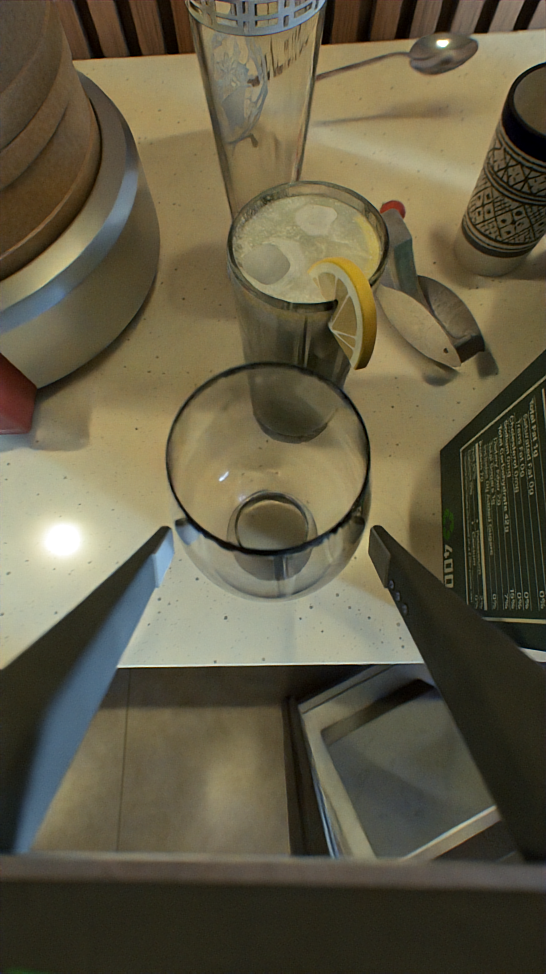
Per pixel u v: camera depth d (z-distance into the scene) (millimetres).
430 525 291
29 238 250
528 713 69
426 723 807
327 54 445
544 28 443
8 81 203
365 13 440
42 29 216
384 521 293
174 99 434
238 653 271
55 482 312
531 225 298
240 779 1006
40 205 246
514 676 78
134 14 427
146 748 1034
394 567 126
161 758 1026
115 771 1022
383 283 335
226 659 270
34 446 321
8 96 204
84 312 288
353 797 775
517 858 268
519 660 82
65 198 258
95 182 275
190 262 369
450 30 443
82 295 278
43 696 74
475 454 247
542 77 271
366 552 287
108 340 323
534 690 74
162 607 281
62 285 265
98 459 316
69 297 271
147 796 1004
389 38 448
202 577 286
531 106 285
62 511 305
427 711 813
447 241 365
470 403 317
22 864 53
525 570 187
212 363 337
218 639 274
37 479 313
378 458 307
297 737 707
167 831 981
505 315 340
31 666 82
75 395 333
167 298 358
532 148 253
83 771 1025
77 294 275
